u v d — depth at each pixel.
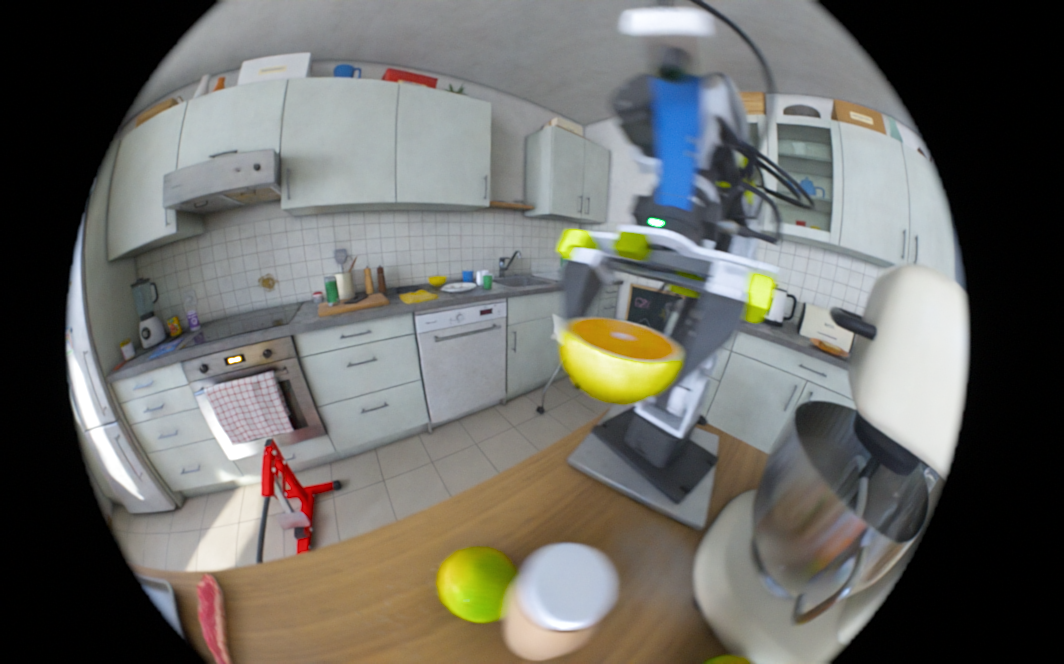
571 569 0.089
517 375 1.870
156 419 0.498
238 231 0.945
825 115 0.572
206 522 0.595
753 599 0.113
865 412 0.080
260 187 0.737
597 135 2.053
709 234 0.157
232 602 0.085
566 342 0.153
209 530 0.569
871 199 0.454
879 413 0.067
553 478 0.328
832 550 0.059
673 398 0.275
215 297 0.952
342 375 1.125
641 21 0.056
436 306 1.288
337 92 0.796
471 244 1.912
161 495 0.441
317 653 0.087
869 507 0.086
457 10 0.682
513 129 1.755
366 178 1.072
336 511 0.967
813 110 0.549
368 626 0.132
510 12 0.720
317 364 1.033
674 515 0.249
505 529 0.255
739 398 1.157
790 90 0.662
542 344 1.924
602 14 0.675
